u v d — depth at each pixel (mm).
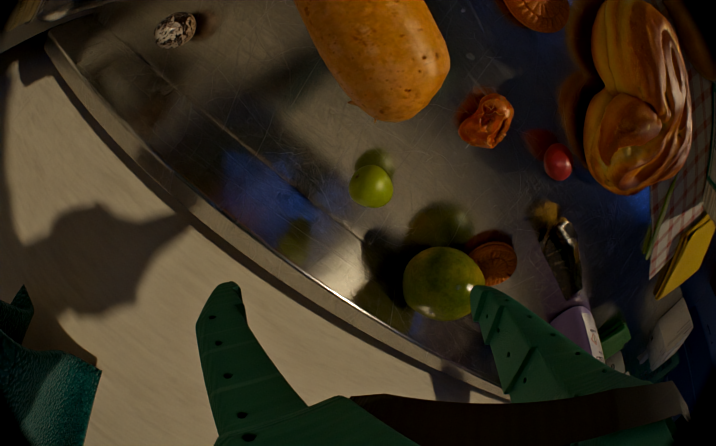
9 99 62
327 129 177
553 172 143
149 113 139
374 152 182
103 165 147
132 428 79
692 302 229
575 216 182
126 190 157
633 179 115
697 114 73
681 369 623
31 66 84
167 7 126
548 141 154
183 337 141
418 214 205
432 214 203
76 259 106
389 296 211
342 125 174
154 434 87
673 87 56
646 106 81
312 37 110
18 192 75
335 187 201
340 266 193
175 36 120
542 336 53
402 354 267
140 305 130
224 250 199
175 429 99
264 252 162
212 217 152
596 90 121
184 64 155
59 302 84
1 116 56
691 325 159
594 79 118
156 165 136
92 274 112
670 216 149
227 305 64
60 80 121
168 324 138
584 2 86
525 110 146
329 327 228
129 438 73
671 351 203
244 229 155
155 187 178
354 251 212
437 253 192
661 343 232
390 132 172
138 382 102
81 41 101
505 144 163
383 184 171
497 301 71
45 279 80
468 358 241
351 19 93
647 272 202
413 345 204
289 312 210
